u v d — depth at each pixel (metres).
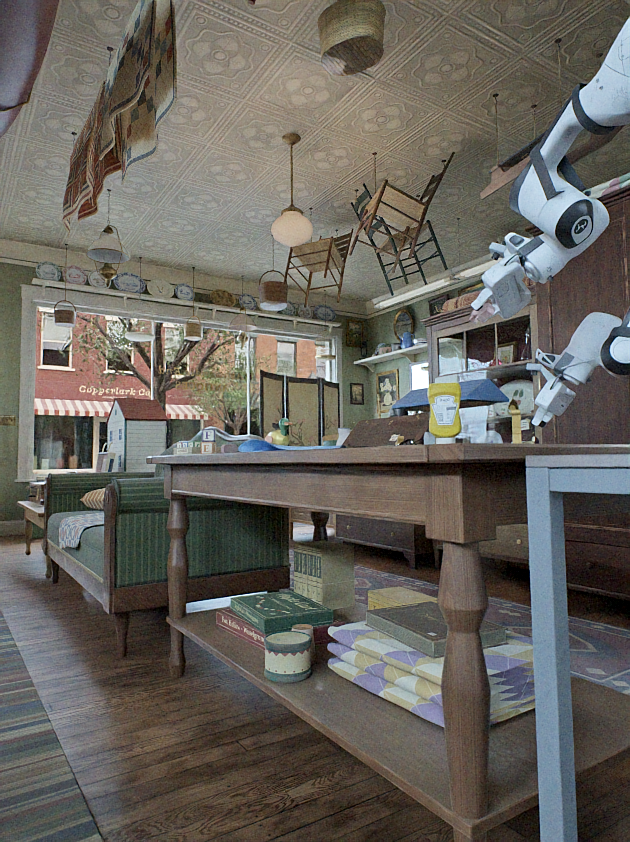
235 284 7.470
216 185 4.894
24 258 6.199
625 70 0.931
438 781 0.955
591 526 2.719
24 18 2.193
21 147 4.273
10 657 2.171
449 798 0.907
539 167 1.137
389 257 6.680
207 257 6.613
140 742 1.510
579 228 1.130
